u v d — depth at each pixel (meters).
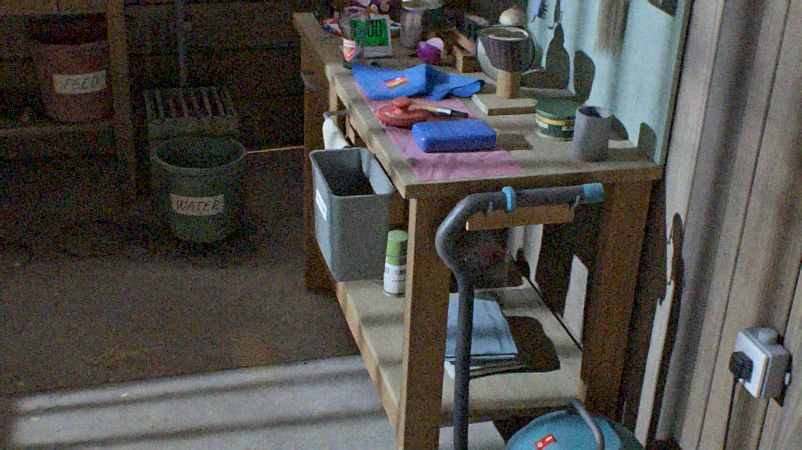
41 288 3.381
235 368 3.041
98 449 2.694
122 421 2.798
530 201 2.069
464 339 2.172
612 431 2.177
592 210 2.554
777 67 1.806
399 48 2.829
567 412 2.223
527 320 2.770
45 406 2.842
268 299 3.378
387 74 2.592
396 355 2.601
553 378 2.541
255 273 3.522
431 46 2.676
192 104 4.118
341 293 2.943
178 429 2.778
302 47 3.049
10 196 3.959
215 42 4.244
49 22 4.044
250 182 4.155
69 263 3.531
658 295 2.275
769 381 1.849
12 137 4.203
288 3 4.251
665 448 2.298
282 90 4.406
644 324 2.347
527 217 2.152
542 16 2.582
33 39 3.826
